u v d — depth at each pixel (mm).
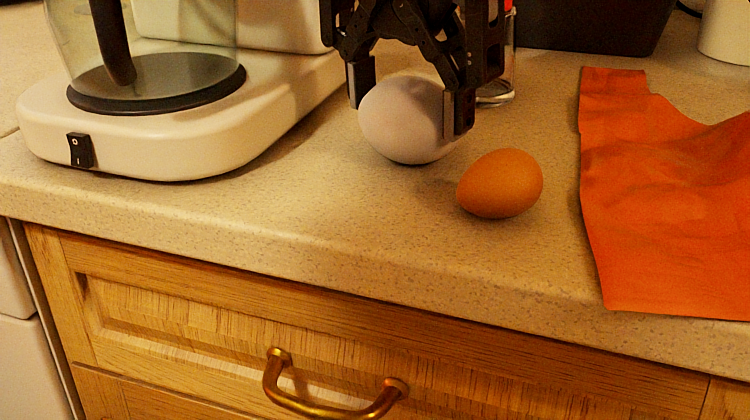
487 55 433
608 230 407
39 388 694
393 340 479
